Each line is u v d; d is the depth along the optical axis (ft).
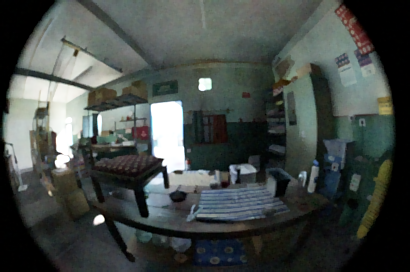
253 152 10.049
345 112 2.572
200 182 5.351
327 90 3.453
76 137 12.389
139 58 7.531
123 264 1.602
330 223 1.762
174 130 27.618
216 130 9.767
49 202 2.240
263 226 1.293
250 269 1.653
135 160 2.231
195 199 2.334
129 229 3.327
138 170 1.753
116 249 2.111
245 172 4.983
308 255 1.176
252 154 10.068
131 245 2.052
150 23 4.737
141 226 1.483
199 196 2.454
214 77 10.019
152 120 11.243
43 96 6.152
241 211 1.768
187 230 1.420
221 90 10.032
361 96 1.338
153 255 1.883
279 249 1.618
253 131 9.679
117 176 1.654
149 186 2.914
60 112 11.370
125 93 8.173
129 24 4.284
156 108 27.776
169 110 27.480
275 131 8.237
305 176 1.870
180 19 4.839
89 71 7.621
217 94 10.088
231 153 10.253
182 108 10.458
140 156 2.631
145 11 3.655
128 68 9.674
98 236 2.337
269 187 2.253
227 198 2.274
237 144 10.159
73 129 11.486
